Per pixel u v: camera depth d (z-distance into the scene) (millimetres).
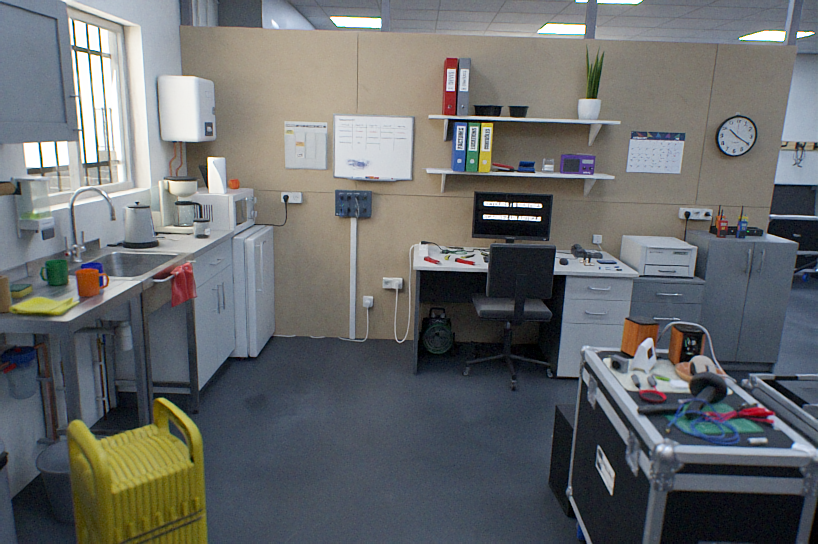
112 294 2365
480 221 4215
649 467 1654
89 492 1485
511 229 4214
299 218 4420
